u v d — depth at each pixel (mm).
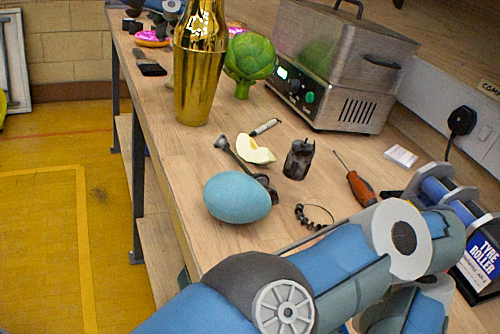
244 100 654
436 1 518
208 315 80
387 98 554
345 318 97
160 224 1269
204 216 390
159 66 703
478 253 345
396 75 517
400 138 670
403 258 100
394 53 481
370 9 686
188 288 92
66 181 1769
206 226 379
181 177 436
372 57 481
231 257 96
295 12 549
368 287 95
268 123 568
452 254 111
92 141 2076
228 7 1426
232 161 481
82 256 1437
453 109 517
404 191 454
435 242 107
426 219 114
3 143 1968
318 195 455
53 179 1769
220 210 355
